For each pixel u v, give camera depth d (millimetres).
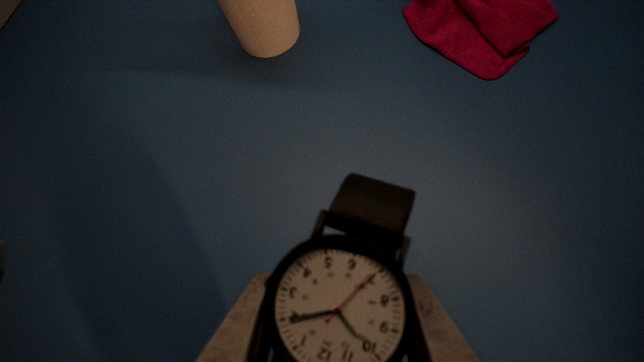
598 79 415
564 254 347
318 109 453
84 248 423
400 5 503
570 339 318
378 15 502
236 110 471
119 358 367
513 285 342
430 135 417
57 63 557
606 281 332
